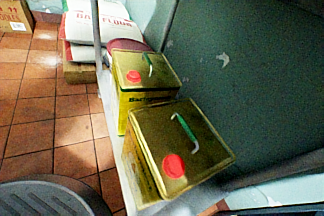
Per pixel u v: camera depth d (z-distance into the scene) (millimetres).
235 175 633
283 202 476
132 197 524
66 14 989
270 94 465
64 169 694
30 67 1060
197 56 740
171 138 347
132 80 446
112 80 606
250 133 544
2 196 365
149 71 515
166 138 343
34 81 987
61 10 1523
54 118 853
